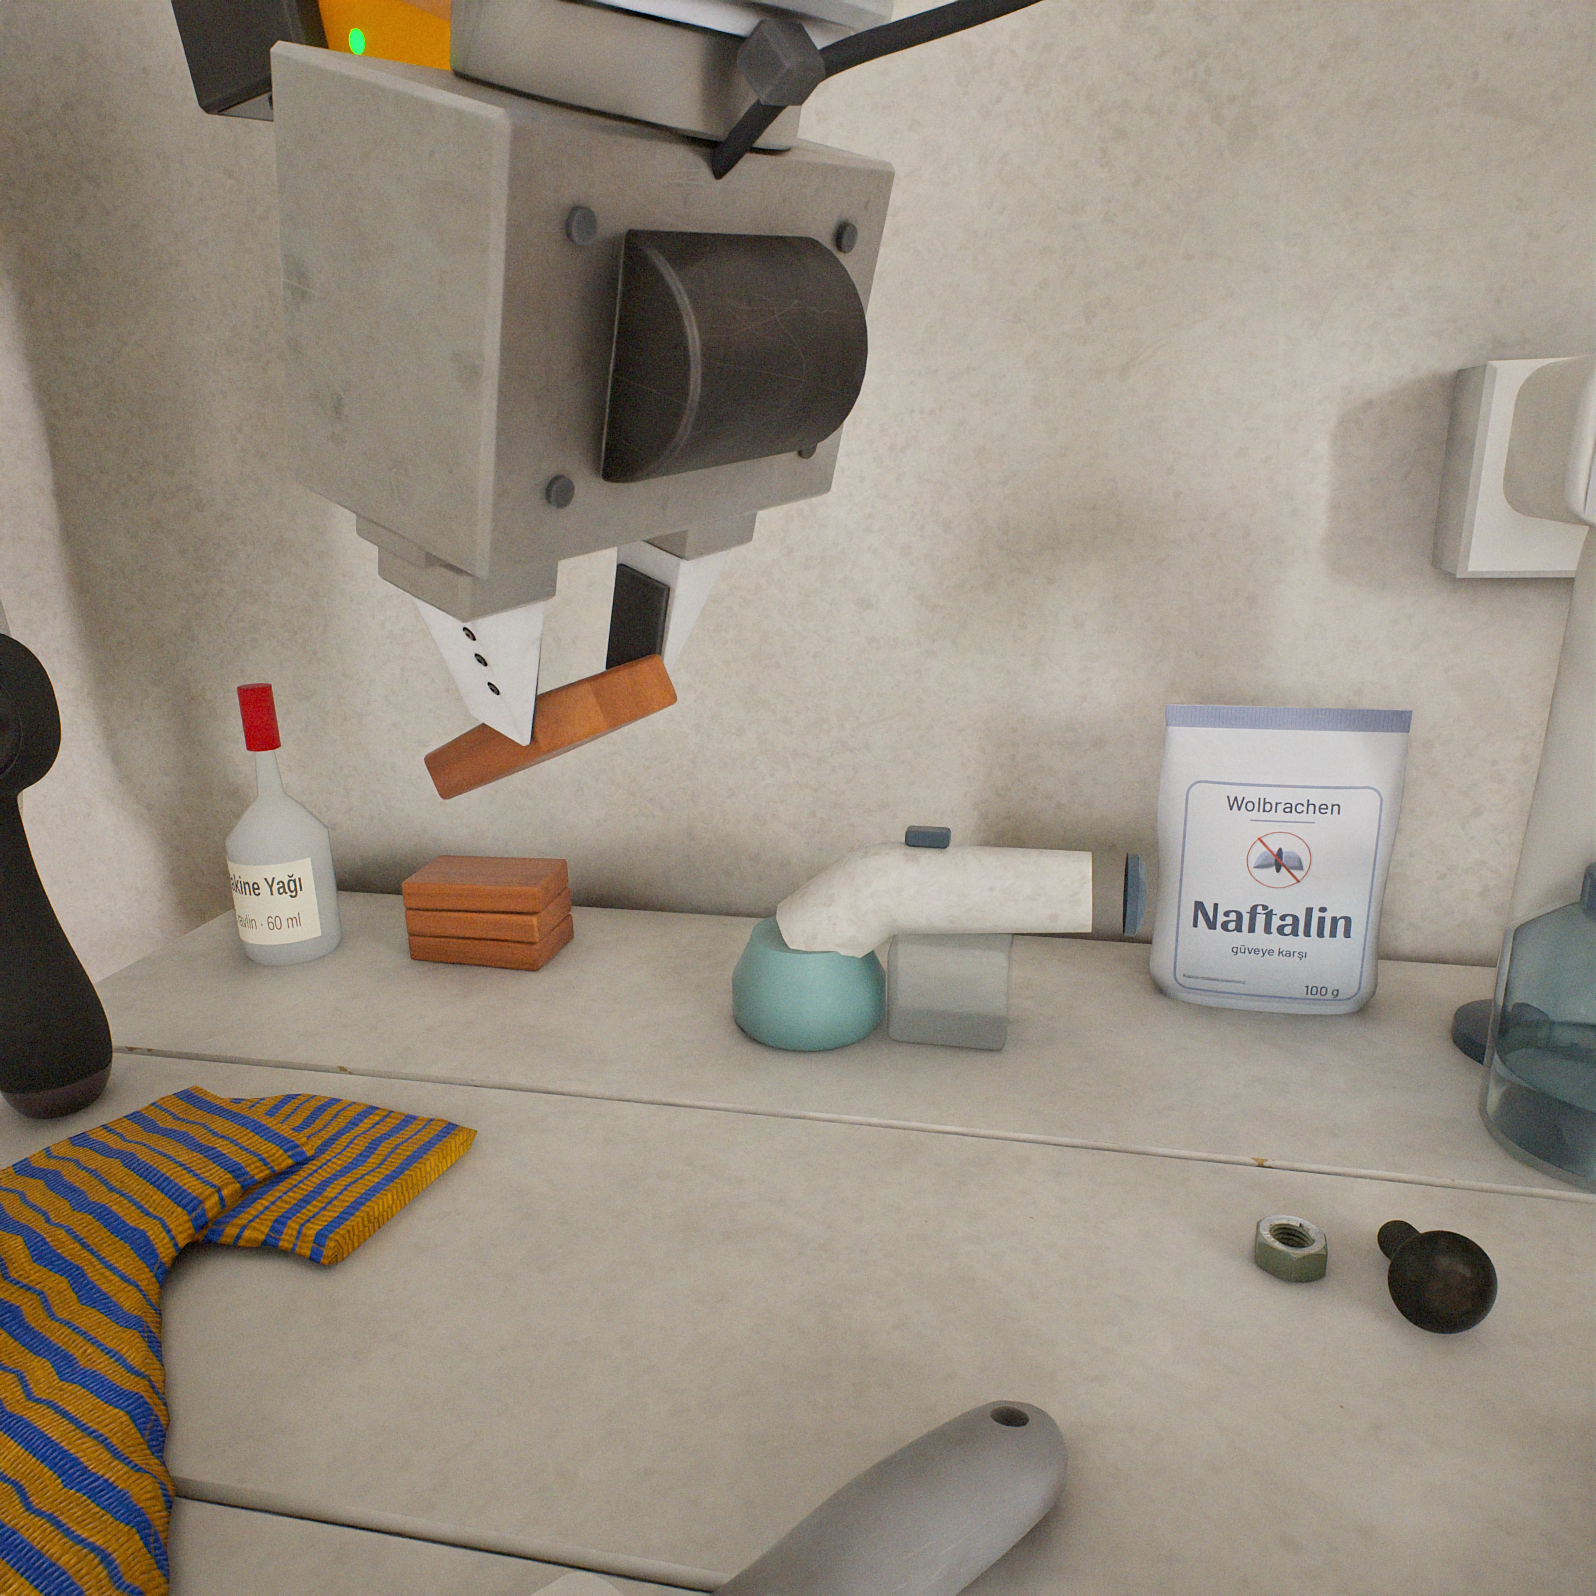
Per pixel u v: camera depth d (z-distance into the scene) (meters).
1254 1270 0.355
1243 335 0.517
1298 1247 0.361
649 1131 0.432
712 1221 0.381
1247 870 0.495
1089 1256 0.362
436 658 0.643
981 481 0.557
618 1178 0.405
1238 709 0.493
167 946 0.606
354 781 0.676
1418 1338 0.328
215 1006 0.538
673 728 0.625
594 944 0.597
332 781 0.679
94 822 0.722
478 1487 0.286
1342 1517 0.275
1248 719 0.493
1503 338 0.498
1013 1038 0.494
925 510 0.566
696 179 0.218
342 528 0.633
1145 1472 0.287
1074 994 0.533
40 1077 0.437
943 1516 0.245
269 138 0.583
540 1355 0.327
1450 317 0.499
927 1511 0.245
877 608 0.584
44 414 0.651
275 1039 0.507
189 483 0.645
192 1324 0.342
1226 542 0.542
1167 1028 0.500
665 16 0.194
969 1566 0.245
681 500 0.255
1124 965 0.561
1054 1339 0.329
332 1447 0.299
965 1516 0.248
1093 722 0.578
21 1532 0.269
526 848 0.664
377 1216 0.381
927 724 0.595
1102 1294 0.346
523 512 0.219
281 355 0.613
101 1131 0.409
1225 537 0.541
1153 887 0.594
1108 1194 0.391
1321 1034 0.493
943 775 0.601
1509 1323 0.333
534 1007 0.530
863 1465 0.290
